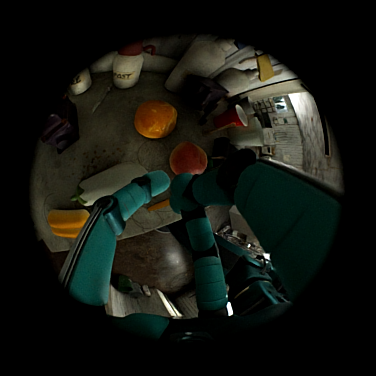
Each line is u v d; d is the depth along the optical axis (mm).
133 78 79
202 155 178
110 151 138
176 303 1433
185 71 90
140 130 142
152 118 127
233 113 191
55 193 59
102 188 97
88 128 90
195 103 168
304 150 1313
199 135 250
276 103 1593
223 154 256
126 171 110
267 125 2367
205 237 58
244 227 1876
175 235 716
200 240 57
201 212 64
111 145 136
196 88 111
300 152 1643
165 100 170
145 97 140
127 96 115
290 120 1456
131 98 123
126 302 508
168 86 145
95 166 124
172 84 136
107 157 137
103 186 98
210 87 101
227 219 2103
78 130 73
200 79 99
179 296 1726
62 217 58
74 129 60
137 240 1020
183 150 161
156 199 215
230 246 483
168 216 240
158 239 1192
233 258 394
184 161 163
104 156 133
